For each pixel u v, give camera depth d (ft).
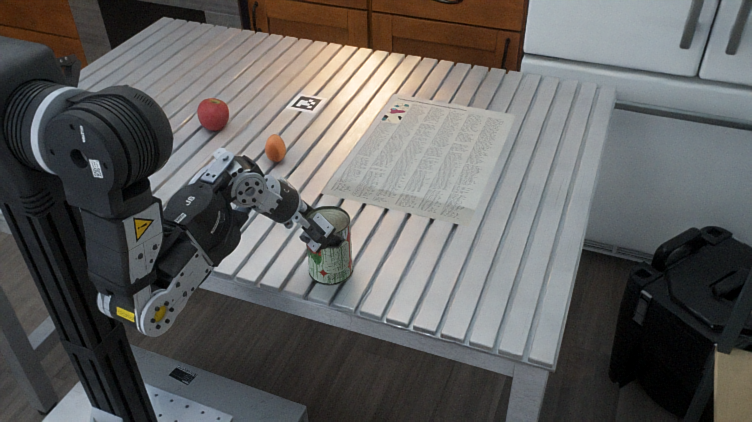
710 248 5.719
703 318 5.119
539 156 4.615
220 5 7.652
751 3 5.135
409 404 6.064
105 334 3.252
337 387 6.220
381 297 3.603
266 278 3.730
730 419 4.126
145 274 2.599
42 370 5.826
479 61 7.050
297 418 4.164
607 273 7.328
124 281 2.522
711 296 5.287
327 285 3.680
